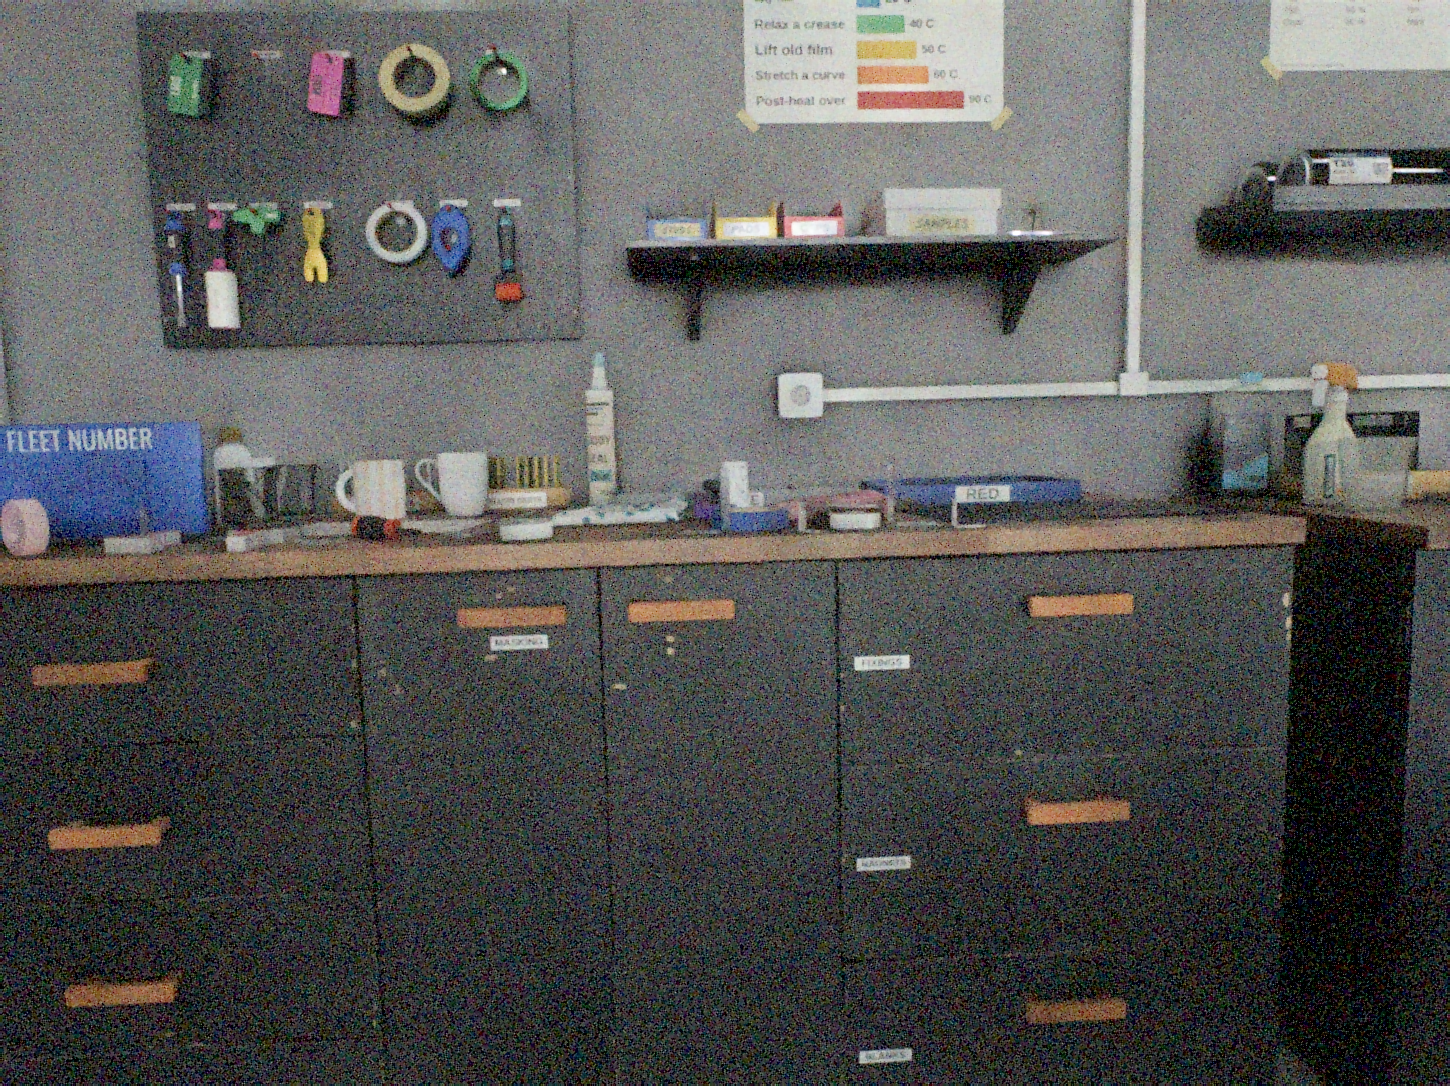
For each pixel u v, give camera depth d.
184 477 1.310
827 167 1.804
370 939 1.197
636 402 1.829
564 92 1.750
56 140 1.726
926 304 1.840
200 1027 1.196
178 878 1.176
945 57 1.795
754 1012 1.234
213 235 1.703
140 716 1.153
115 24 1.712
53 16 1.705
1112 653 1.212
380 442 1.811
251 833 1.175
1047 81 1.810
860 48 1.785
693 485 1.788
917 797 1.217
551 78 1.746
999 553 1.172
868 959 1.236
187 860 1.174
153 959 1.184
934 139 1.810
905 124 1.804
